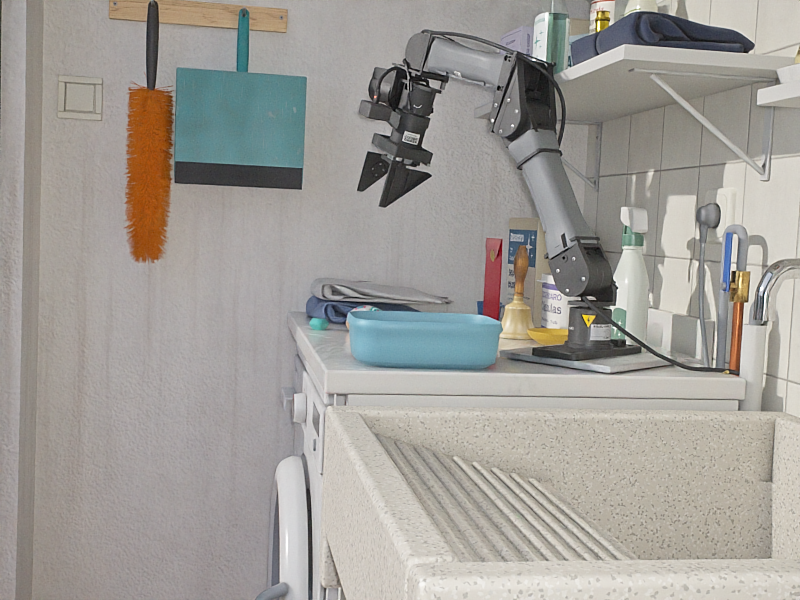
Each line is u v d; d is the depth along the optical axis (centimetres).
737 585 69.1
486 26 210.3
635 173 190.0
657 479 130.2
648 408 135.1
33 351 195.3
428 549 71.4
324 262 208.3
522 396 132.2
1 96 179.2
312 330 172.6
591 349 144.3
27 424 191.8
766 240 143.5
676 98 140.6
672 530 131.0
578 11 213.5
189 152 194.2
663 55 132.7
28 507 195.9
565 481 128.0
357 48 206.1
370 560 85.3
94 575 205.1
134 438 204.4
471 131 211.5
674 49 132.9
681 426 130.2
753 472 132.4
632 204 190.9
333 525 112.9
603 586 67.4
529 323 175.0
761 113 146.0
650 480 130.0
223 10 199.8
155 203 193.8
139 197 193.0
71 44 196.6
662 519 130.6
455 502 98.3
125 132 199.6
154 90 193.5
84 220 199.5
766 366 142.4
